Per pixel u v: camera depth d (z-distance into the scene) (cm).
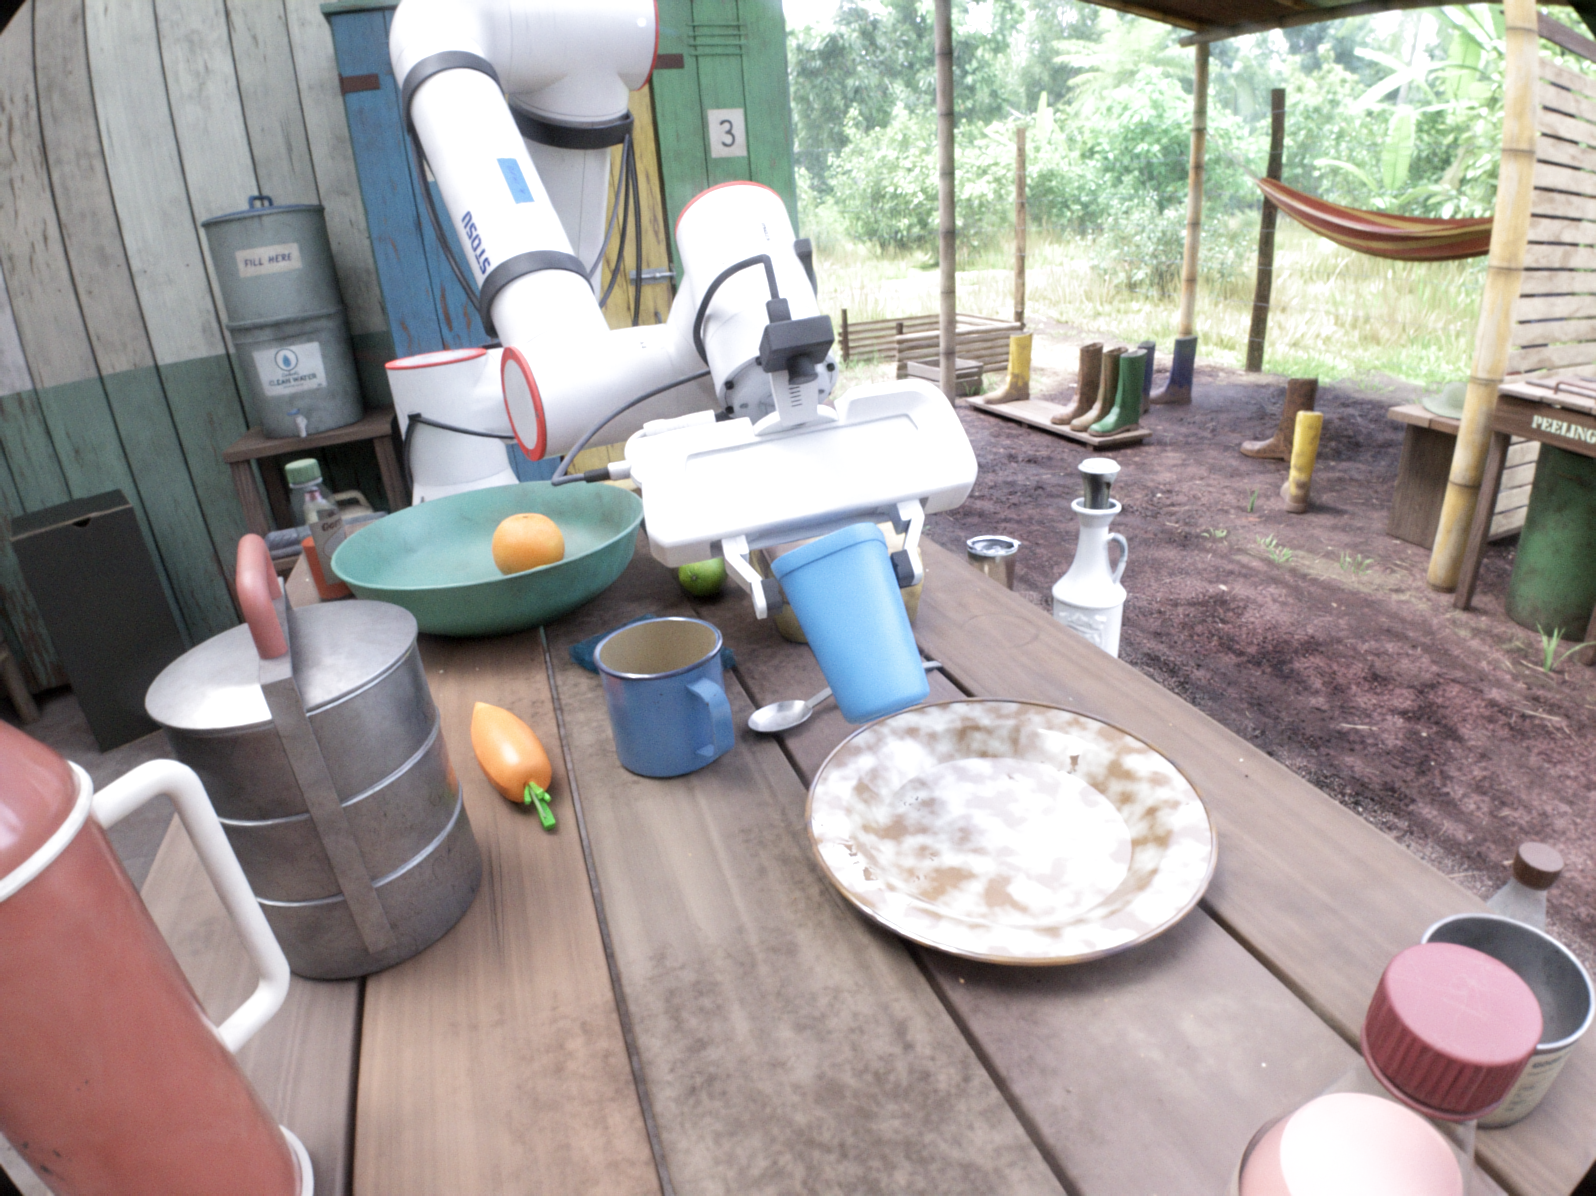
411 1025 39.2
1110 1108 33.1
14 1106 19.8
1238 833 47.3
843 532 44.3
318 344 195.4
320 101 198.8
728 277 48.2
